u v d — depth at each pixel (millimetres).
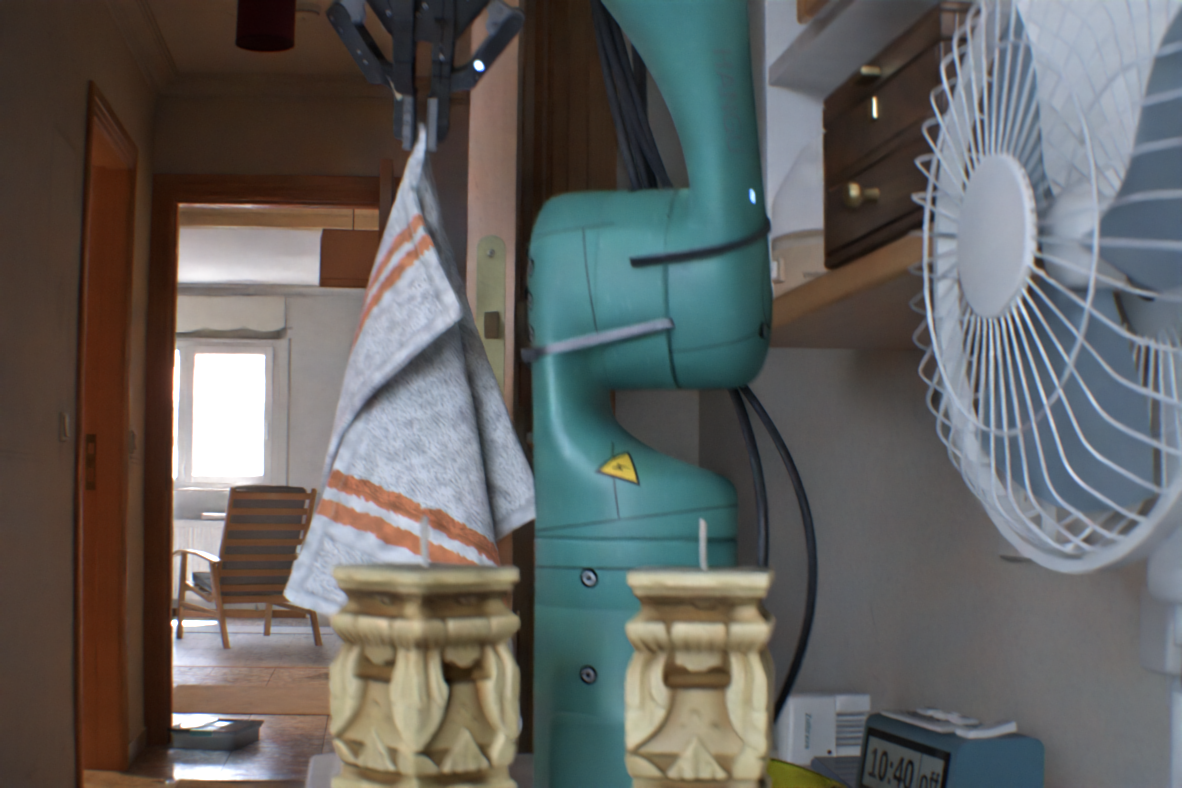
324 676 8921
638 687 607
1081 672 1042
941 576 1316
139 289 6133
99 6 4975
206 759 6020
